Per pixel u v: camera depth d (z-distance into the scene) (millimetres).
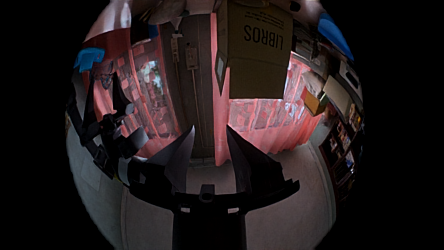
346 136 454
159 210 1106
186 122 1182
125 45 444
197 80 921
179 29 592
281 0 89
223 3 195
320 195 833
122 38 376
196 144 1510
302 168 1454
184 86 942
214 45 590
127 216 791
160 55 579
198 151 1629
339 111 188
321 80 350
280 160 1696
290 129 1232
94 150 141
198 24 590
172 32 596
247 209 64
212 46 603
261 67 294
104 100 650
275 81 319
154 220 952
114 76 115
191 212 64
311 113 567
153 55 703
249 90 335
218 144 1224
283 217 917
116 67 630
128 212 864
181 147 92
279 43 234
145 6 110
